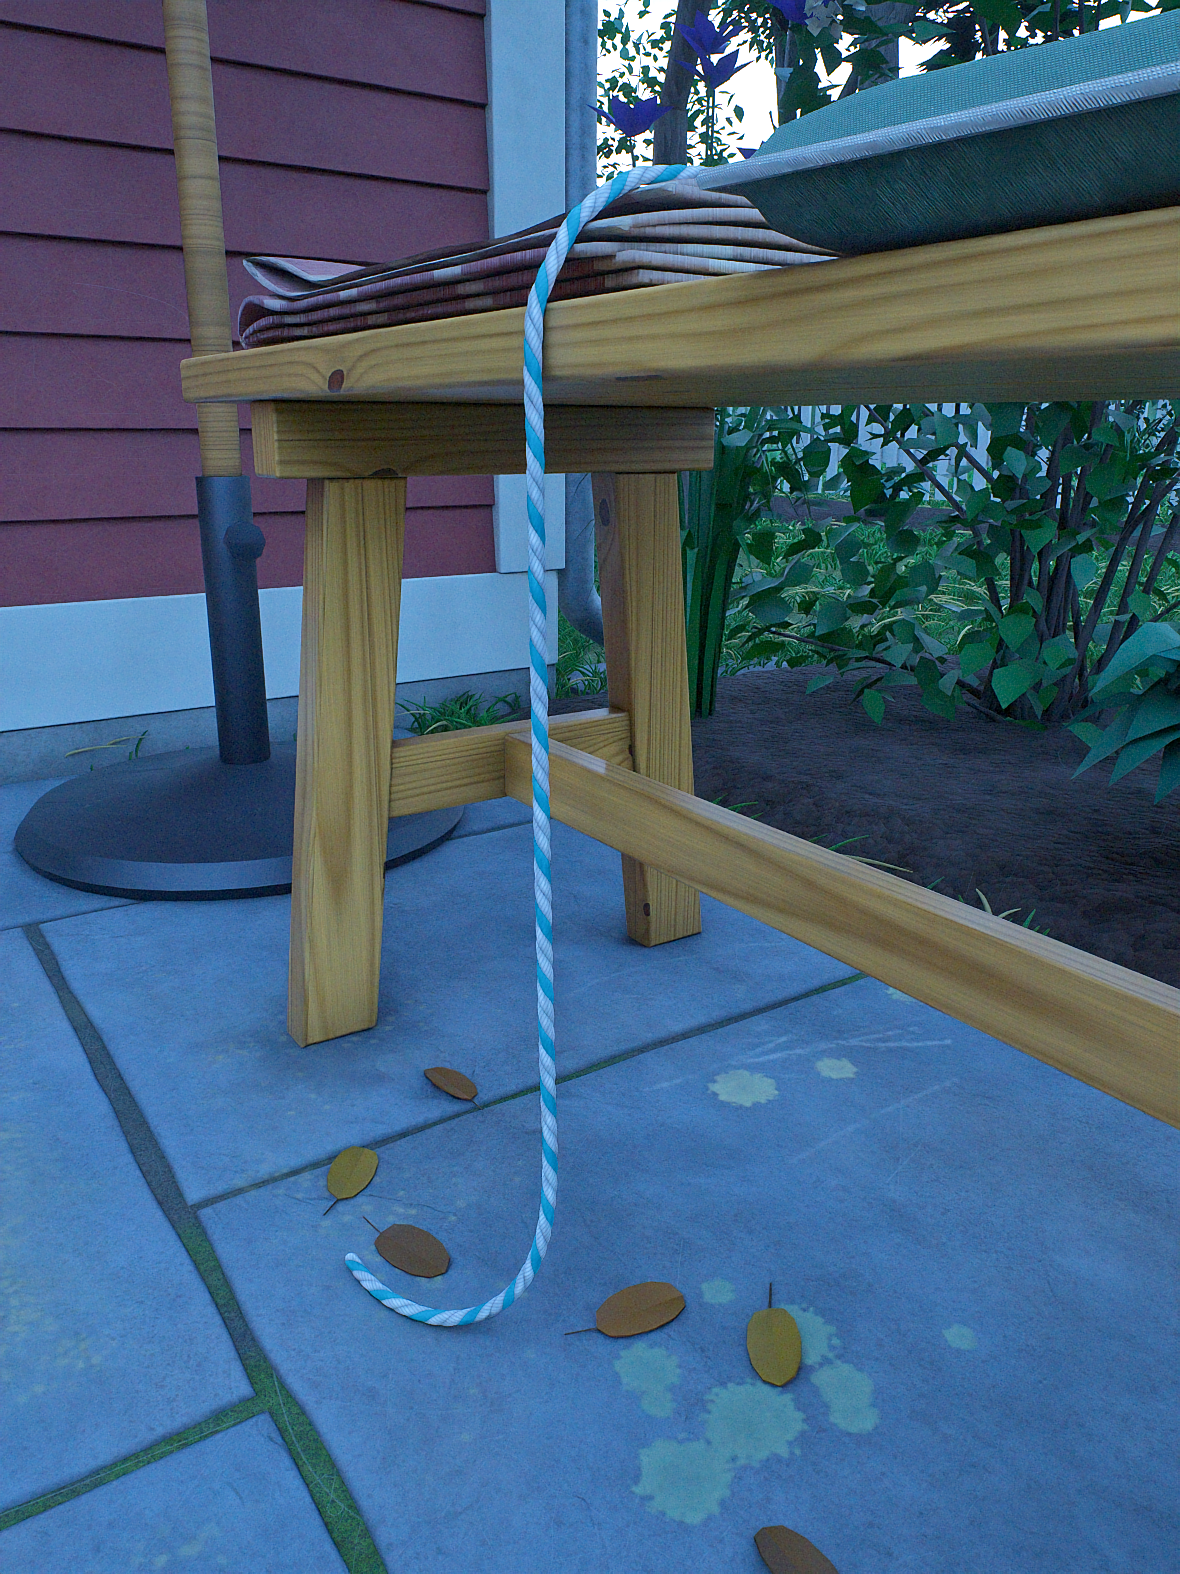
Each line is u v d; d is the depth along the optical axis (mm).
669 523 867
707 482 1539
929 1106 739
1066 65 243
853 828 1160
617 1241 616
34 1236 617
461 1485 473
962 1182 665
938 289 281
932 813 1153
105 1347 543
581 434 804
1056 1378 527
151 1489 470
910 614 1814
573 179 1652
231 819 1130
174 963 930
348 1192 651
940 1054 801
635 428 827
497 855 1171
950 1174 672
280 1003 867
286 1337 550
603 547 867
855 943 574
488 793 842
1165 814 1173
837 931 583
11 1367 531
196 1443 493
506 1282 586
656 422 836
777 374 343
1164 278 236
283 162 1416
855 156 275
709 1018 851
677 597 888
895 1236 620
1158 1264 601
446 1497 468
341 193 1469
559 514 1735
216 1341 547
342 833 779
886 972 559
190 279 1097
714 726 1517
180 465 1439
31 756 1417
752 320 334
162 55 1325
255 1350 547
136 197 1341
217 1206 642
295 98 1412
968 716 1568
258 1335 553
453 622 1686
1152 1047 449
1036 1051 494
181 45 1039
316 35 1406
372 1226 623
